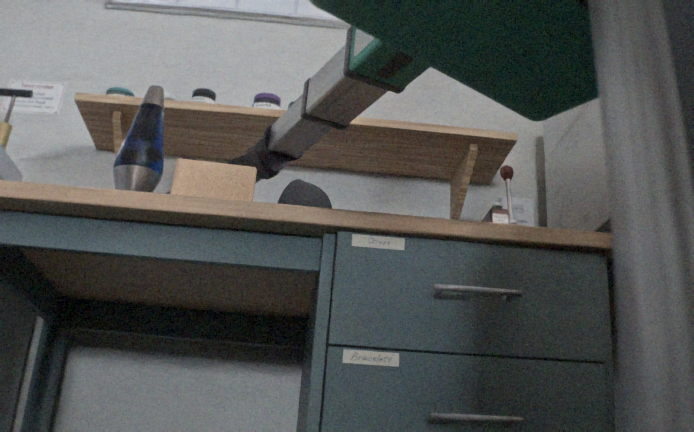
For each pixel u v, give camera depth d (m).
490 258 1.103
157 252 1.101
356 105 1.172
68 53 1.909
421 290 1.073
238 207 1.086
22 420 1.449
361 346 1.033
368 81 1.088
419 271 1.084
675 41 0.447
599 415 1.020
